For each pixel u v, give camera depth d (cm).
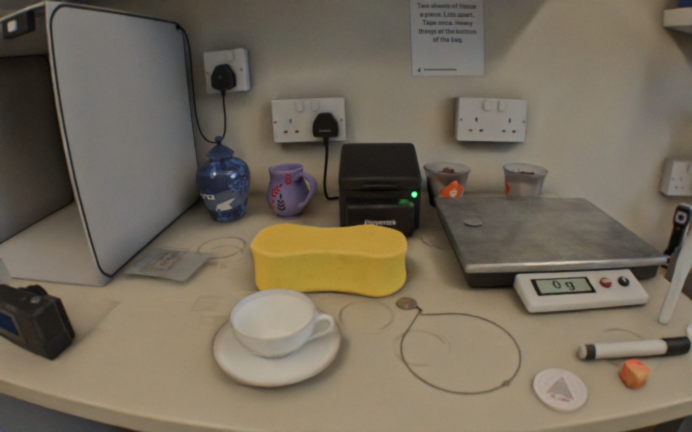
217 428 27.3
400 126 76.1
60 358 33.3
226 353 34.2
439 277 47.9
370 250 42.8
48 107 72.9
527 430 25.4
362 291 44.0
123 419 28.4
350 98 74.6
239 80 71.3
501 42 67.8
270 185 66.8
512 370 31.6
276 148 79.6
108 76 46.8
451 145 76.7
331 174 81.0
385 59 71.2
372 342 36.9
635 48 64.6
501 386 29.8
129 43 50.9
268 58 72.5
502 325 37.9
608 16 62.9
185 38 71.5
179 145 70.2
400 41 69.6
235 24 70.1
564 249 44.6
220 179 63.4
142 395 29.8
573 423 25.1
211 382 31.9
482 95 72.3
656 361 29.3
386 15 67.8
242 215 69.9
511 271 42.5
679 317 34.7
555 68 68.6
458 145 76.6
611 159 74.5
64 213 75.9
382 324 39.5
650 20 61.6
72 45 38.6
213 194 64.4
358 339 37.4
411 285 46.5
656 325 34.2
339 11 68.1
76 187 41.8
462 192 69.6
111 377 31.6
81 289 46.4
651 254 41.5
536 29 66.0
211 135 79.3
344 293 45.4
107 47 45.7
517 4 64.5
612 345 30.6
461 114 70.9
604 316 37.1
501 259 43.2
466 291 44.5
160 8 69.1
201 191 65.2
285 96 75.3
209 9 69.0
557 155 75.5
